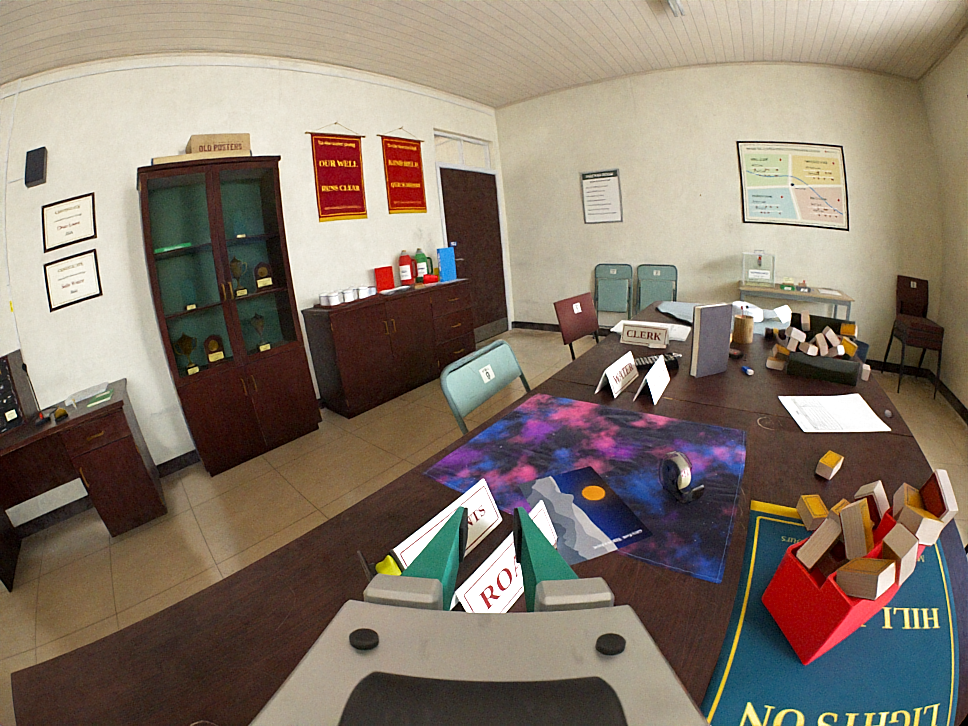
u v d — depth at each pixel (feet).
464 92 11.738
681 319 5.321
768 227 8.773
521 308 15.964
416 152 10.955
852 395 2.201
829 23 3.393
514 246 15.256
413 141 10.784
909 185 4.767
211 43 5.175
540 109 12.444
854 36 3.227
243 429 6.846
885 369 6.861
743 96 7.740
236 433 6.726
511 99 12.737
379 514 1.945
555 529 1.701
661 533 1.535
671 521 1.596
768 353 3.574
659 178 10.644
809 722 0.400
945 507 0.420
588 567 1.437
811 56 5.277
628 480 1.986
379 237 10.476
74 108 3.443
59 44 2.063
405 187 10.861
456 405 3.793
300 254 8.669
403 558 1.386
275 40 6.080
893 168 5.030
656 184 10.784
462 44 8.105
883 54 3.030
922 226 4.820
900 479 1.168
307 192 8.501
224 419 6.505
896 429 1.589
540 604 0.258
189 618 1.119
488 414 8.533
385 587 0.273
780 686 0.604
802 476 1.598
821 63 5.323
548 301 14.996
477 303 14.322
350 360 8.515
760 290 8.142
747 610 0.978
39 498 3.806
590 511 1.790
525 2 6.069
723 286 10.348
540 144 12.992
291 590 1.391
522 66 9.726
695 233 10.466
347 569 1.542
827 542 0.788
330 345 8.299
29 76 2.041
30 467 3.643
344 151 9.029
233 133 6.012
